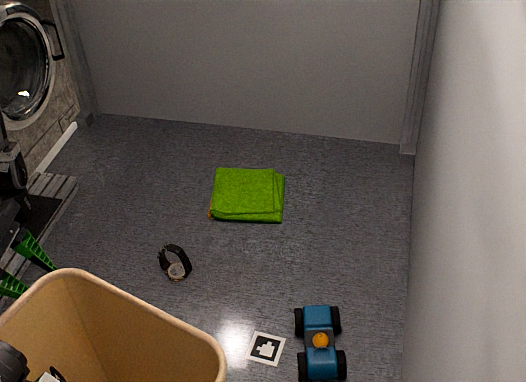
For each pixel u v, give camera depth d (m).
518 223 0.334
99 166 1.462
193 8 1.343
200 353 0.718
